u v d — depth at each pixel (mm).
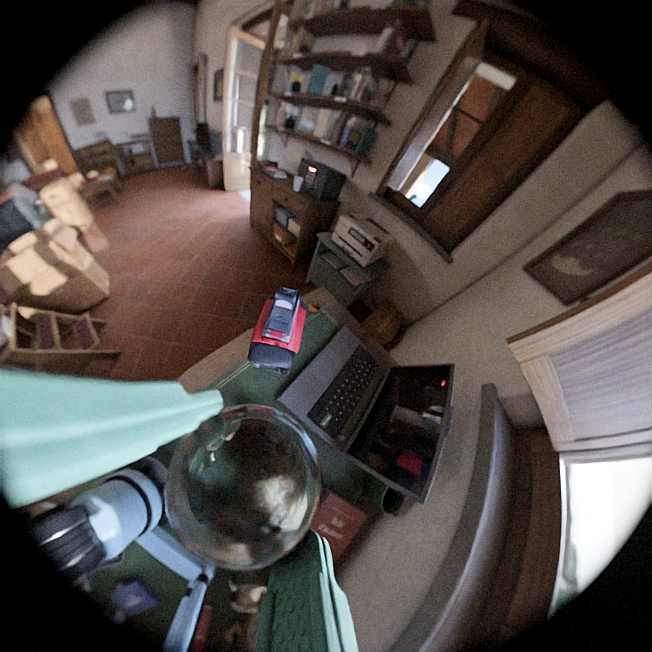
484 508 108
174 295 973
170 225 1269
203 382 283
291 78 479
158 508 84
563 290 208
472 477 171
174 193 1590
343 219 931
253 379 334
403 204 1022
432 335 910
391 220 1054
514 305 413
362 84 387
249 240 1614
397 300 1445
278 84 590
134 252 930
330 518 201
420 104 412
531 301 336
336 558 145
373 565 127
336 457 305
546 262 318
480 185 578
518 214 459
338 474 283
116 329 635
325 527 187
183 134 1723
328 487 260
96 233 736
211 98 1017
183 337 876
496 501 118
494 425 219
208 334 970
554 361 104
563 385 95
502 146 347
